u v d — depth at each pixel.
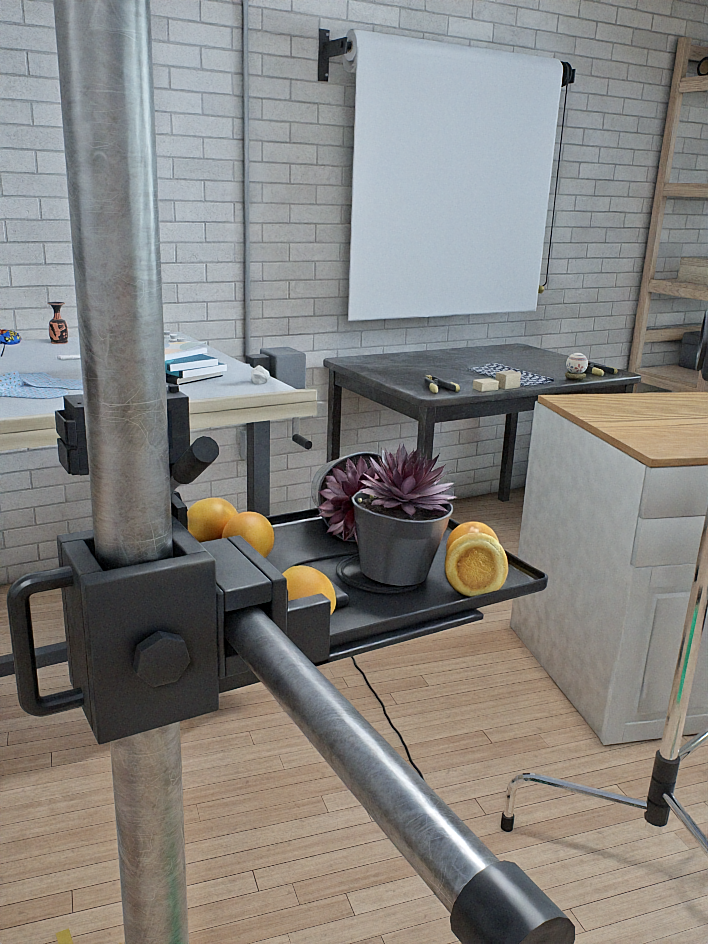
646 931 1.613
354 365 3.046
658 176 3.783
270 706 2.255
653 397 2.470
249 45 2.709
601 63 3.449
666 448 1.970
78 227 0.554
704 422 2.214
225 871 1.712
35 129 2.472
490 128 3.071
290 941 1.561
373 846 1.793
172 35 2.582
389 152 2.893
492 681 2.412
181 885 0.767
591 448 2.151
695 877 1.746
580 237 3.689
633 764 2.084
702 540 1.509
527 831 1.852
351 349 3.268
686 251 4.064
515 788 1.811
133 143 0.539
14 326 2.614
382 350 3.344
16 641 0.629
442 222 3.094
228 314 2.963
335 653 0.847
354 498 0.975
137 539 0.628
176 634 0.642
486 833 1.842
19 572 2.870
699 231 4.067
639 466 1.936
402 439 3.537
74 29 0.510
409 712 2.254
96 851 1.749
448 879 0.431
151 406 0.602
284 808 1.891
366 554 0.967
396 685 2.373
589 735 2.189
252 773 1.998
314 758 2.059
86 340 0.580
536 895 0.408
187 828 1.821
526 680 2.423
